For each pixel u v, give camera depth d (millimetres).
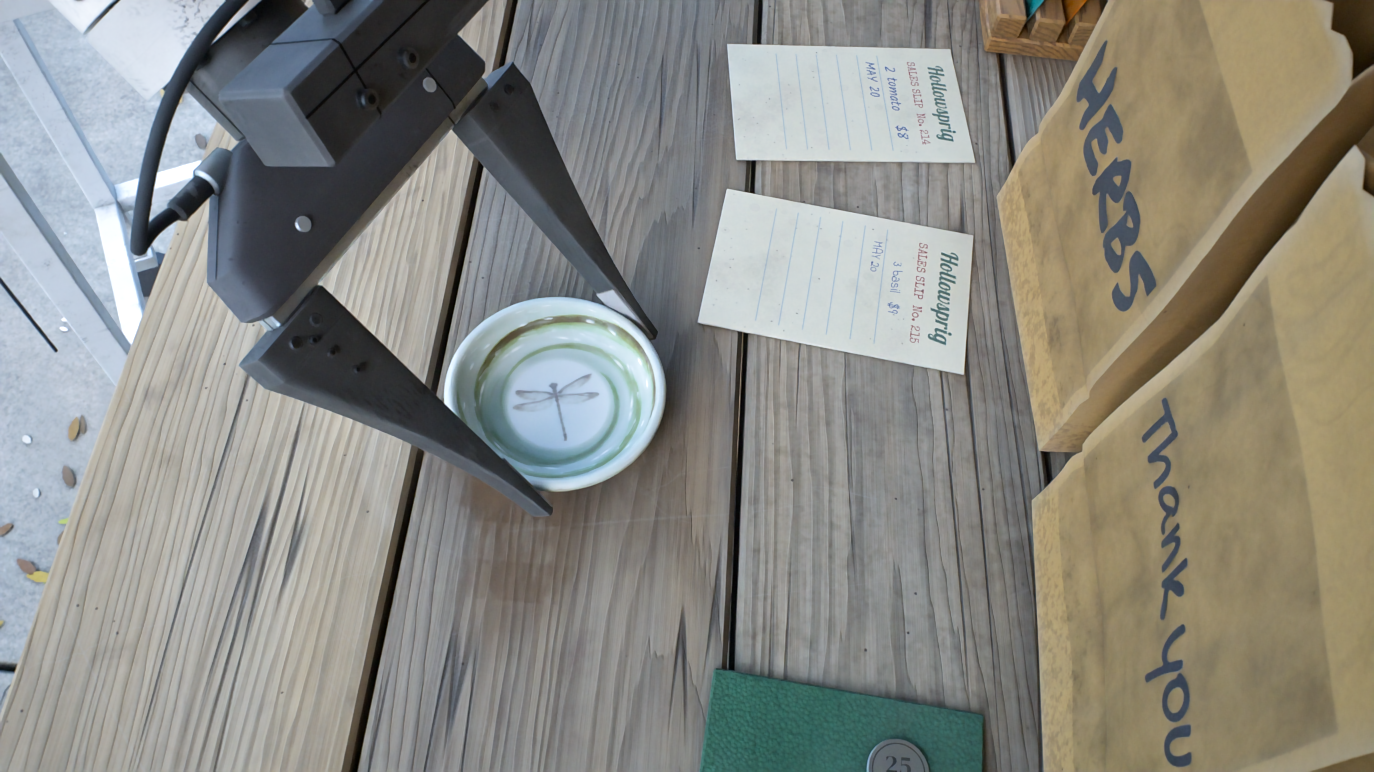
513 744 417
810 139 581
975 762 421
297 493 461
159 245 1548
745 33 621
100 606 431
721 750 417
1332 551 268
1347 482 268
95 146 1631
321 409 482
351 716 417
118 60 350
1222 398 337
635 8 625
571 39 609
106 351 1073
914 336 522
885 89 604
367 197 392
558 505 467
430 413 406
